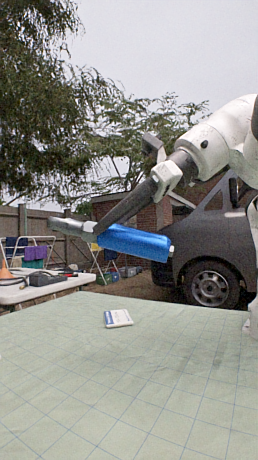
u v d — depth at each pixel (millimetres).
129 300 857
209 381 341
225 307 2245
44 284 1008
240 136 313
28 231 4842
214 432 237
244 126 307
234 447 210
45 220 5291
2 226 4280
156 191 304
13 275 1340
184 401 299
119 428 253
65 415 275
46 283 1019
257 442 211
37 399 306
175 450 216
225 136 304
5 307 860
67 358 432
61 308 771
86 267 6503
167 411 281
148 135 331
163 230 2661
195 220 2406
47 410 283
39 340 514
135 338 521
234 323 577
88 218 6690
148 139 331
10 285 1028
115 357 435
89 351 462
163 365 399
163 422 261
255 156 278
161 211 5863
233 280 2214
